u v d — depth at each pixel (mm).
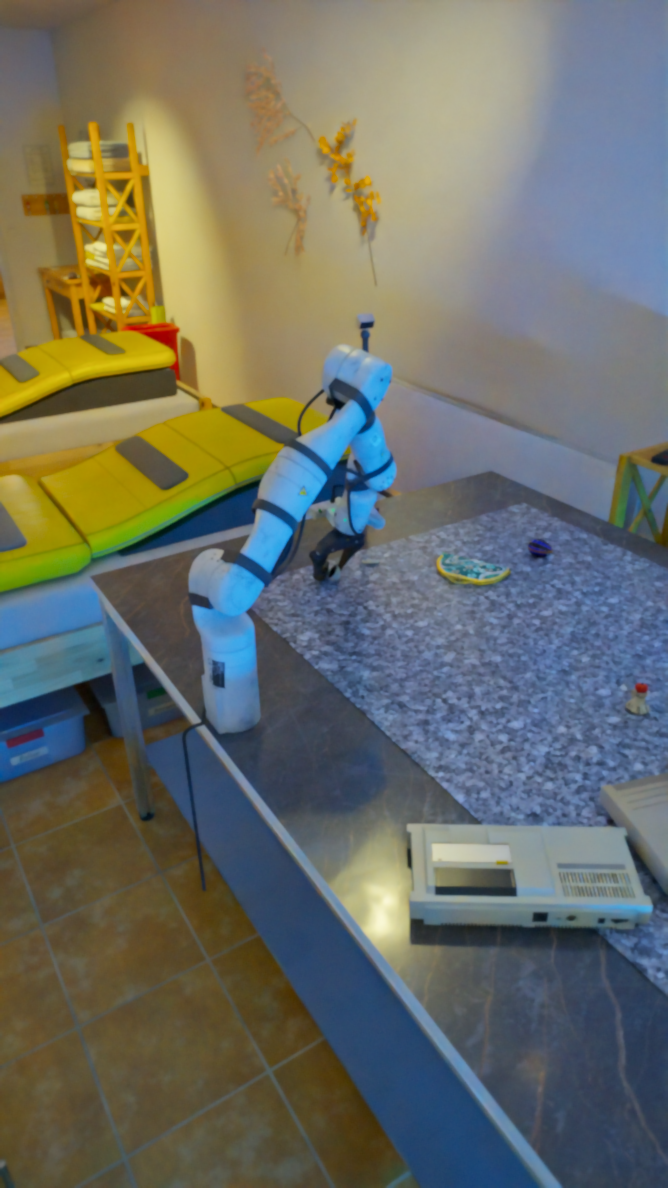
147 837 2288
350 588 1908
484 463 3315
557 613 1796
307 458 1331
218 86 4532
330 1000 1596
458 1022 970
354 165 3673
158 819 2348
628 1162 836
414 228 3438
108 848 2254
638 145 2456
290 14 3778
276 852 1930
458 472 3476
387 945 1064
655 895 1126
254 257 4712
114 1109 1644
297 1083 1685
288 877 1864
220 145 4697
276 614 1807
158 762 2215
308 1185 1520
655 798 1222
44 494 2723
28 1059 1736
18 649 2285
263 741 1429
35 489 2751
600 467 2797
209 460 2659
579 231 2724
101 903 2091
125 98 5693
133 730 2194
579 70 2559
